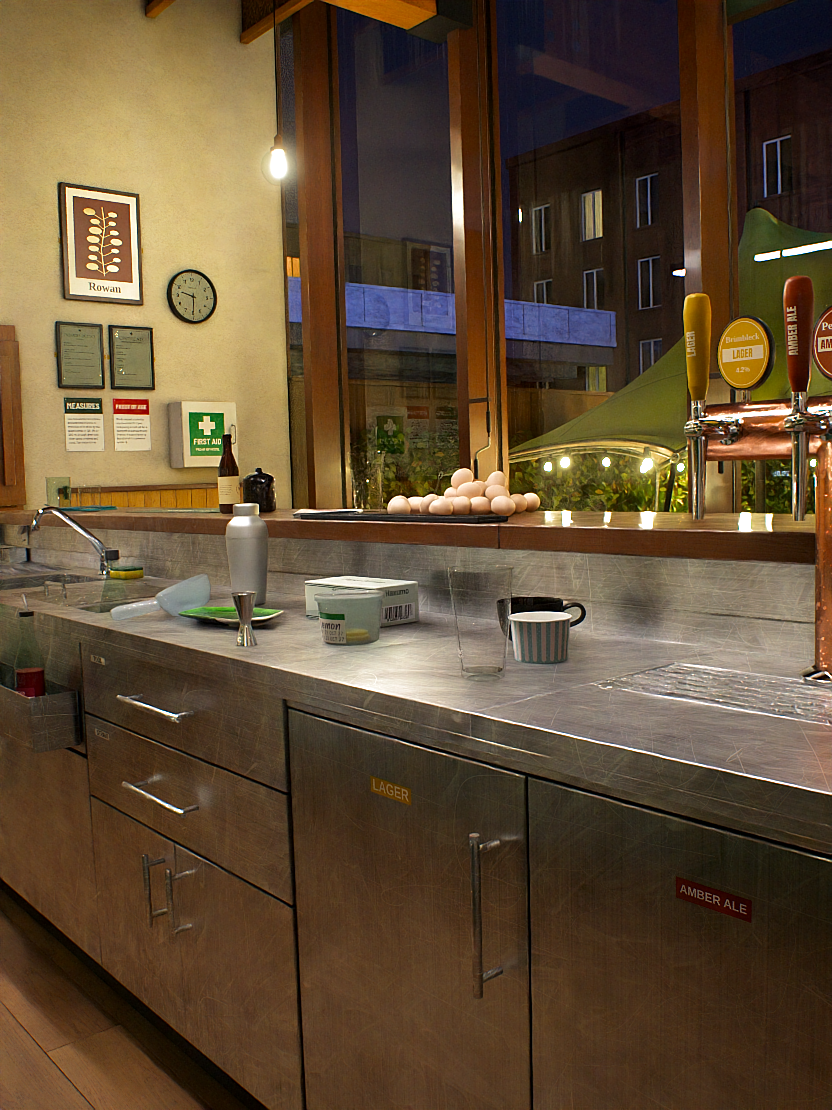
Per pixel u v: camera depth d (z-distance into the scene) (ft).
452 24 14.584
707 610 5.077
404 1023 4.423
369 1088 4.670
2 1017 7.162
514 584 6.102
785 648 4.717
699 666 4.572
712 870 3.140
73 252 16.858
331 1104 4.934
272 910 5.190
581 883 3.566
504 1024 3.925
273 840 5.127
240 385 19.175
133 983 6.667
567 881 3.617
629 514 6.719
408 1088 4.437
